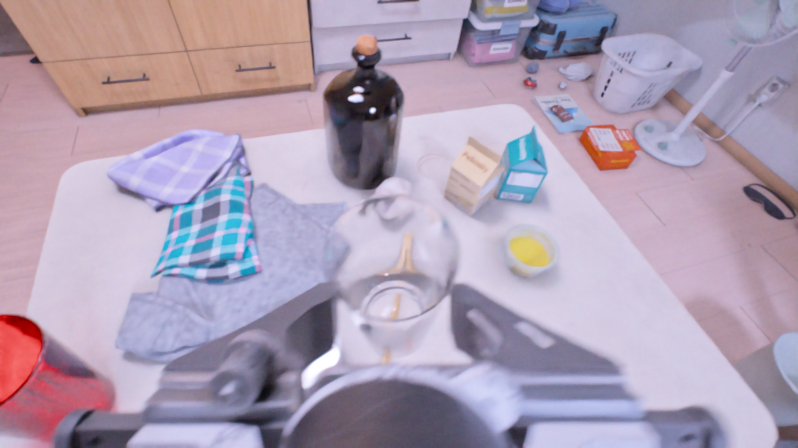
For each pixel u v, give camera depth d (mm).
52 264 479
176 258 453
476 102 1985
